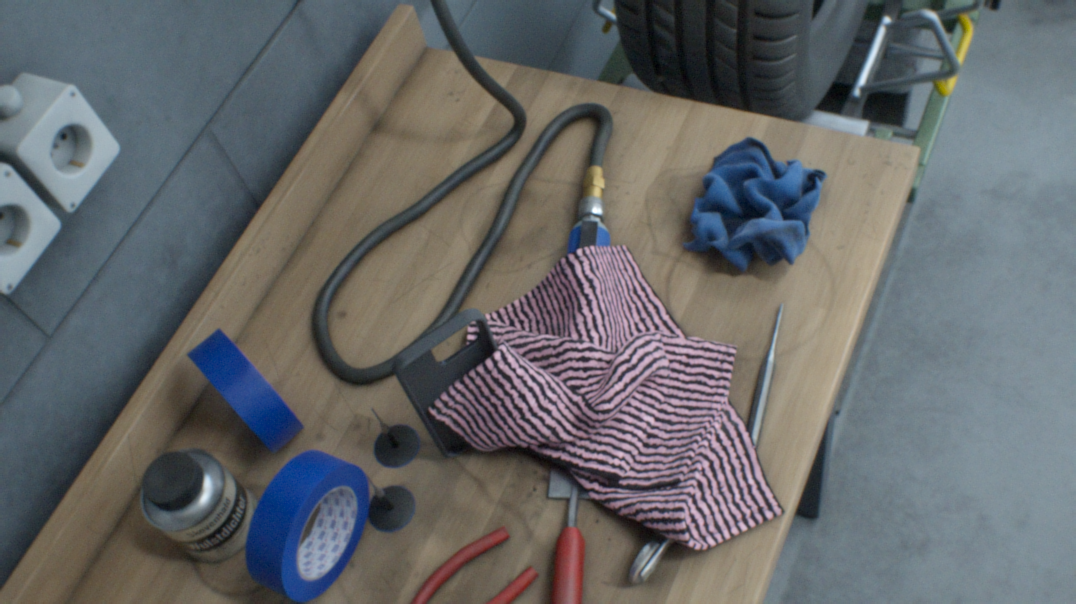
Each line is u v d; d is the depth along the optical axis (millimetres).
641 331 988
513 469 946
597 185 1063
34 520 968
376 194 1147
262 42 1068
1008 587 1629
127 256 982
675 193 1071
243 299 1071
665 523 845
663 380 935
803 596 1680
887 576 1672
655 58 1203
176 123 992
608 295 972
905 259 1961
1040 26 2185
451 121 1182
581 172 1109
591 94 1163
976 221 1975
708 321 987
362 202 1145
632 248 1046
